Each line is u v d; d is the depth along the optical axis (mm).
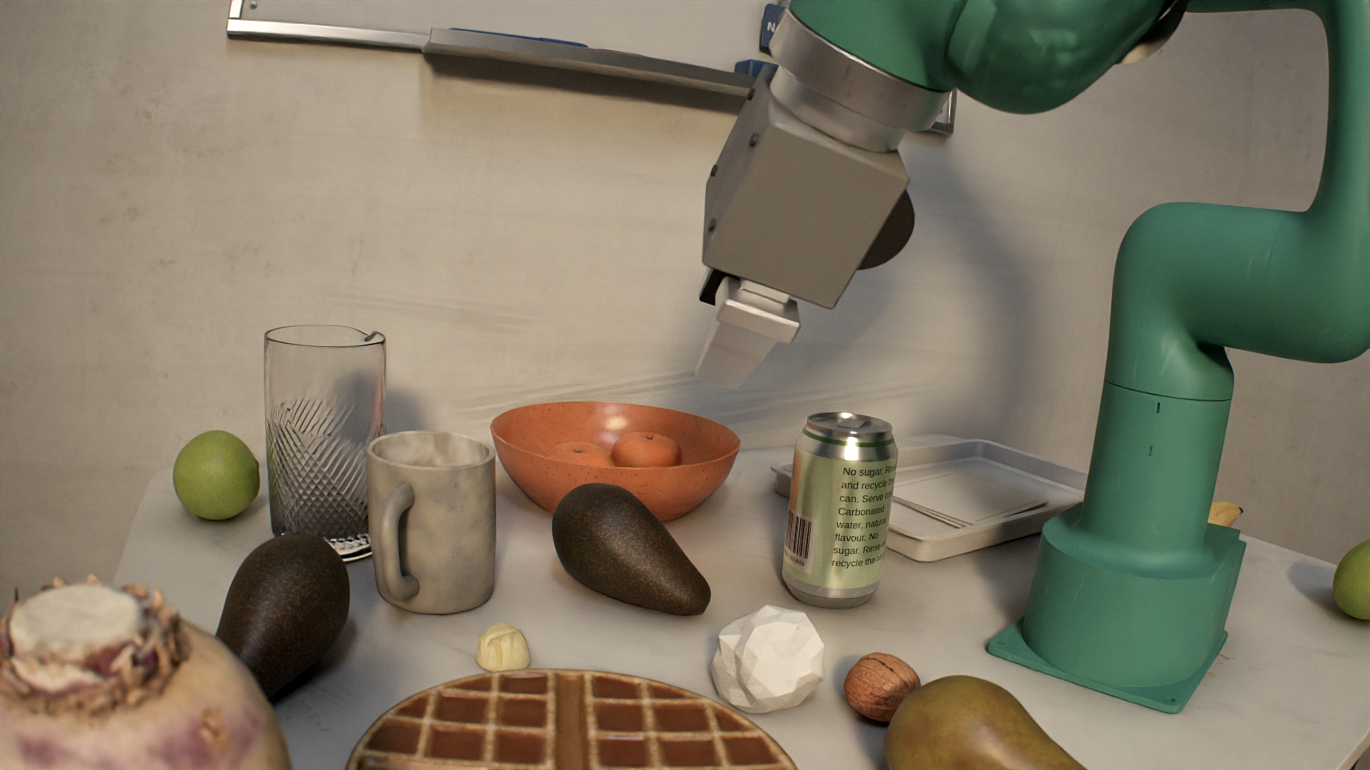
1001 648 478
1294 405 1401
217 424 625
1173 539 442
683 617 497
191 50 564
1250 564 645
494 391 777
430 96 700
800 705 408
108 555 564
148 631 129
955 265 1079
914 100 324
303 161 643
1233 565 453
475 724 290
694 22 821
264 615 313
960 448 926
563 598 498
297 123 634
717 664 405
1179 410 435
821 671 397
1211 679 445
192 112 575
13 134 471
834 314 985
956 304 1090
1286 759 349
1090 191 1213
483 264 754
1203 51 1355
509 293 772
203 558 434
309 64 631
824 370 989
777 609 410
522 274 777
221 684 136
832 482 516
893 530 644
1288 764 344
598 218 811
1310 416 1371
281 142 629
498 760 271
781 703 389
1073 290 1220
